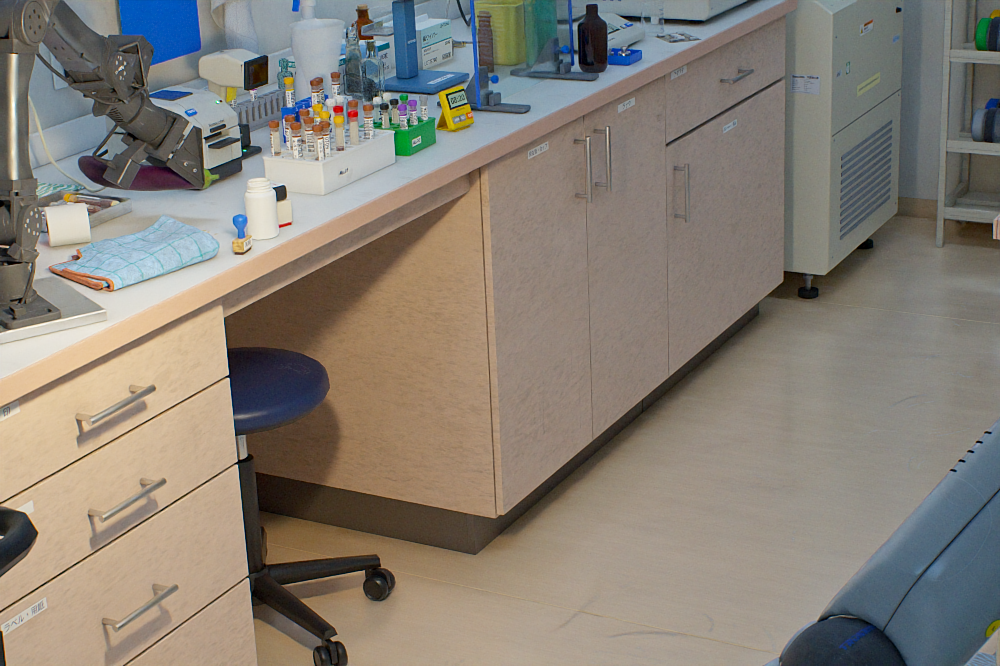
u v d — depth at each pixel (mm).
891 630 1036
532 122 3450
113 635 2581
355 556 3495
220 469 2756
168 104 3070
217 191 3077
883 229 5611
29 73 2457
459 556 3664
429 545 3713
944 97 5271
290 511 3864
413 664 3273
